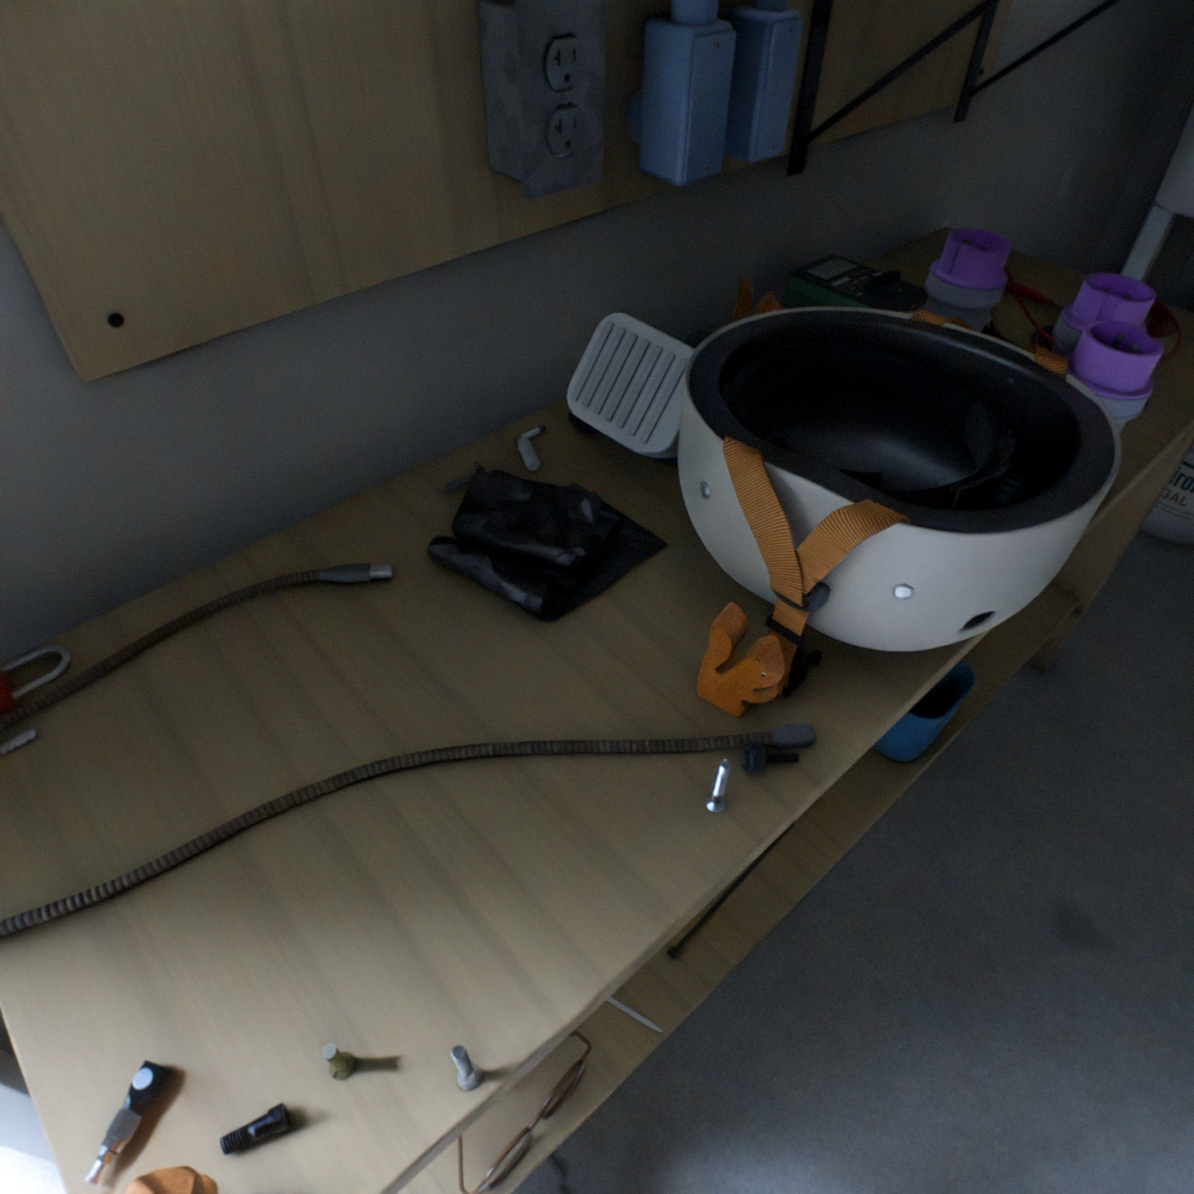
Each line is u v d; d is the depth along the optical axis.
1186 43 1.315
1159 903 0.947
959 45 0.841
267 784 0.436
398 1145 0.318
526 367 0.702
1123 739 1.117
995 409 0.480
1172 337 0.820
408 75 0.475
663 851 0.411
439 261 0.563
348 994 0.360
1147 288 0.523
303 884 0.396
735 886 0.798
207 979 0.363
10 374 0.435
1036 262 0.949
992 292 0.577
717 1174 0.756
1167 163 1.591
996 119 1.018
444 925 0.383
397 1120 0.325
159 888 0.393
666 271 0.755
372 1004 0.357
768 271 0.865
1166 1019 0.853
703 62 0.536
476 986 0.363
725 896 0.790
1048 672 1.203
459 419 0.683
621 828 0.420
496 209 0.571
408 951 0.374
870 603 0.412
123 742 0.454
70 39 0.359
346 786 0.436
